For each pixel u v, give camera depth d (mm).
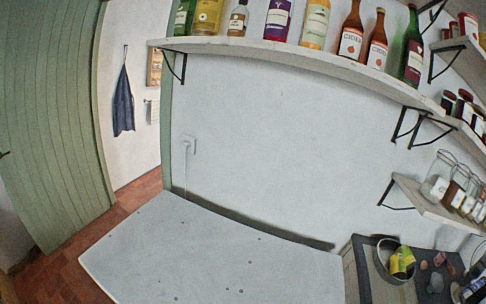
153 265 433
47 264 591
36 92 490
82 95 898
